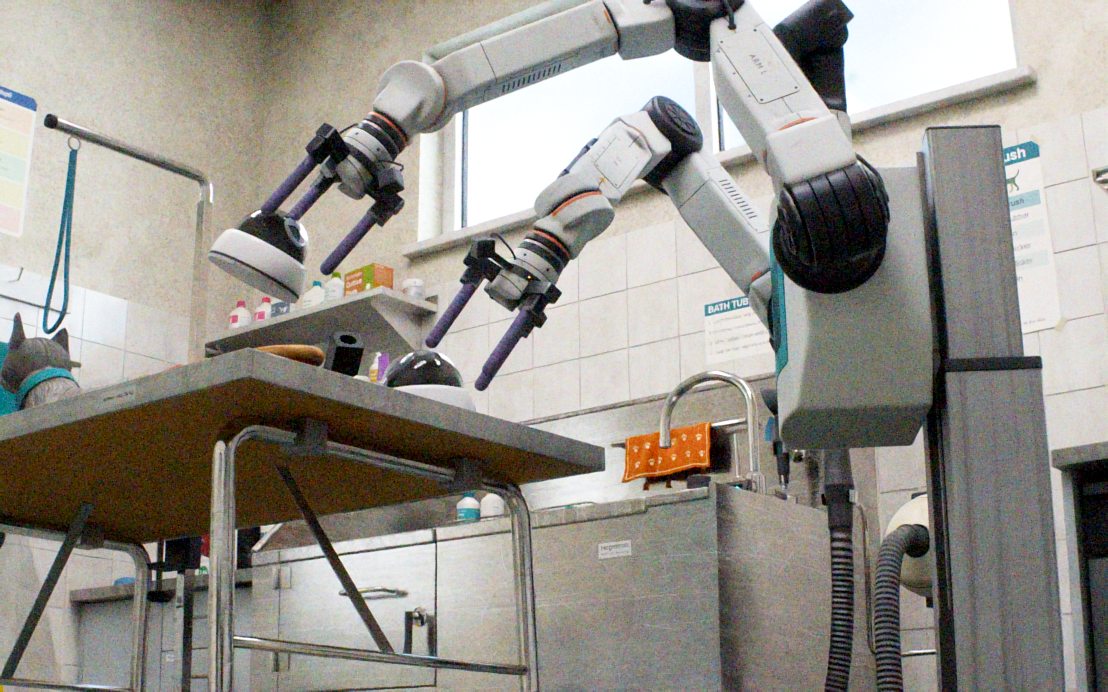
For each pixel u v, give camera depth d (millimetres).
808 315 1856
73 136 2277
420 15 4599
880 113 3486
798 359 1868
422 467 1699
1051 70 3280
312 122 4806
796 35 2020
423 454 1745
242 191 4840
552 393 3957
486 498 3888
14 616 3908
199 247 2438
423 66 1917
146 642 2231
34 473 1845
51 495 1981
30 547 3992
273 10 5068
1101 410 3049
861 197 1741
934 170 1938
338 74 4778
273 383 1440
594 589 2920
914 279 1854
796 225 1755
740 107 1875
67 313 4210
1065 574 3023
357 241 1891
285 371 1455
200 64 4785
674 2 1948
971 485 1811
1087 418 3064
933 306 1945
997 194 1921
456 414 1638
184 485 1914
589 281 3959
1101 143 3165
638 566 2869
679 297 3772
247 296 4782
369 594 3281
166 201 4585
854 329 1845
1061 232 3183
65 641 4019
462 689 3068
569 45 1949
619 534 2911
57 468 1816
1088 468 2455
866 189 1742
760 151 1858
